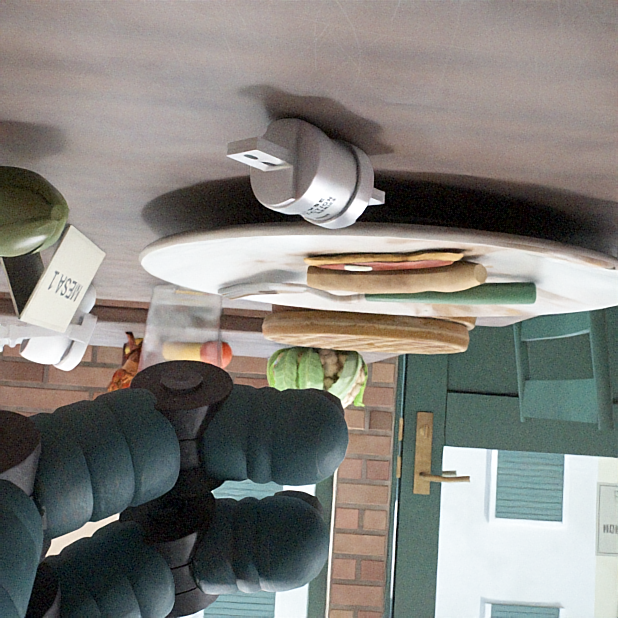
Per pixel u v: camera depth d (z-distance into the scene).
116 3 0.177
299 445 0.089
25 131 0.274
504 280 0.466
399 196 0.326
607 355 1.368
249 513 0.094
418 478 2.107
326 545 0.095
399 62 0.197
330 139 0.246
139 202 0.369
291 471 0.090
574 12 0.167
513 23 0.173
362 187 0.250
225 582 0.092
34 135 0.278
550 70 0.196
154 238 0.457
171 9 0.178
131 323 1.162
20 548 0.070
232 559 0.092
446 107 0.225
